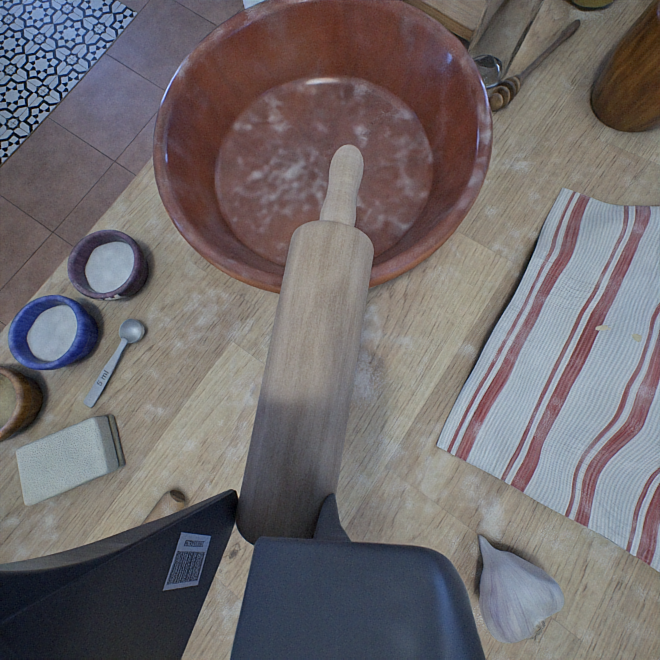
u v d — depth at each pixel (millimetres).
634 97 348
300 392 128
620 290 325
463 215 299
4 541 346
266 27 366
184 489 344
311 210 381
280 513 120
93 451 327
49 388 374
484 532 320
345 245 139
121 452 351
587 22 419
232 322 375
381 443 341
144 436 357
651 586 306
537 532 318
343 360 135
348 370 138
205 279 387
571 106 400
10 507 352
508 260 369
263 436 129
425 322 362
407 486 332
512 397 316
